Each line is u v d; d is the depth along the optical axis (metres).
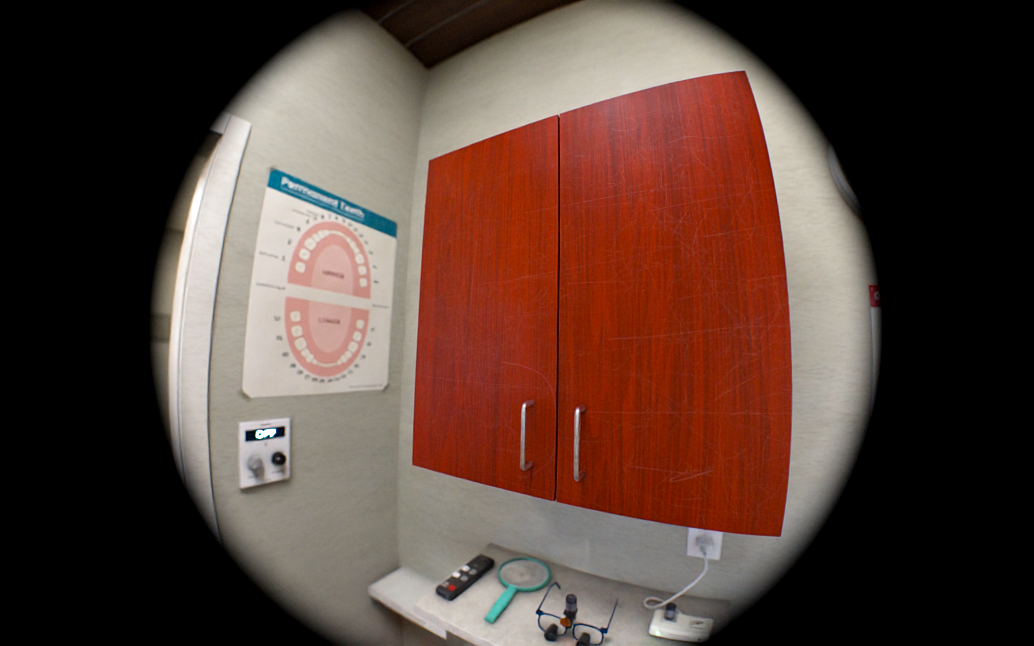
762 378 0.360
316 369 0.808
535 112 0.909
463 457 0.557
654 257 0.435
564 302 0.493
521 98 0.940
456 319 0.593
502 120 0.966
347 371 0.890
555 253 0.508
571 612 0.498
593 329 0.467
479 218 0.589
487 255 0.573
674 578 0.624
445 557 0.918
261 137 0.667
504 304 0.546
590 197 0.488
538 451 0.491
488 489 0.868
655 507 0.403
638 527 0.675
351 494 0.877
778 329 0.355
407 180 1.102
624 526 0.689
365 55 0.915
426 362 0.620
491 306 0.558
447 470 0.572
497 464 0.523
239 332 0.646
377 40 0.950
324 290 0.833
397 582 0.901
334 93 0.834
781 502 0.332
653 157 0.446
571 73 0.863
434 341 0.615
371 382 0.961
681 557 0.624
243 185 0.643
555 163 0.523
